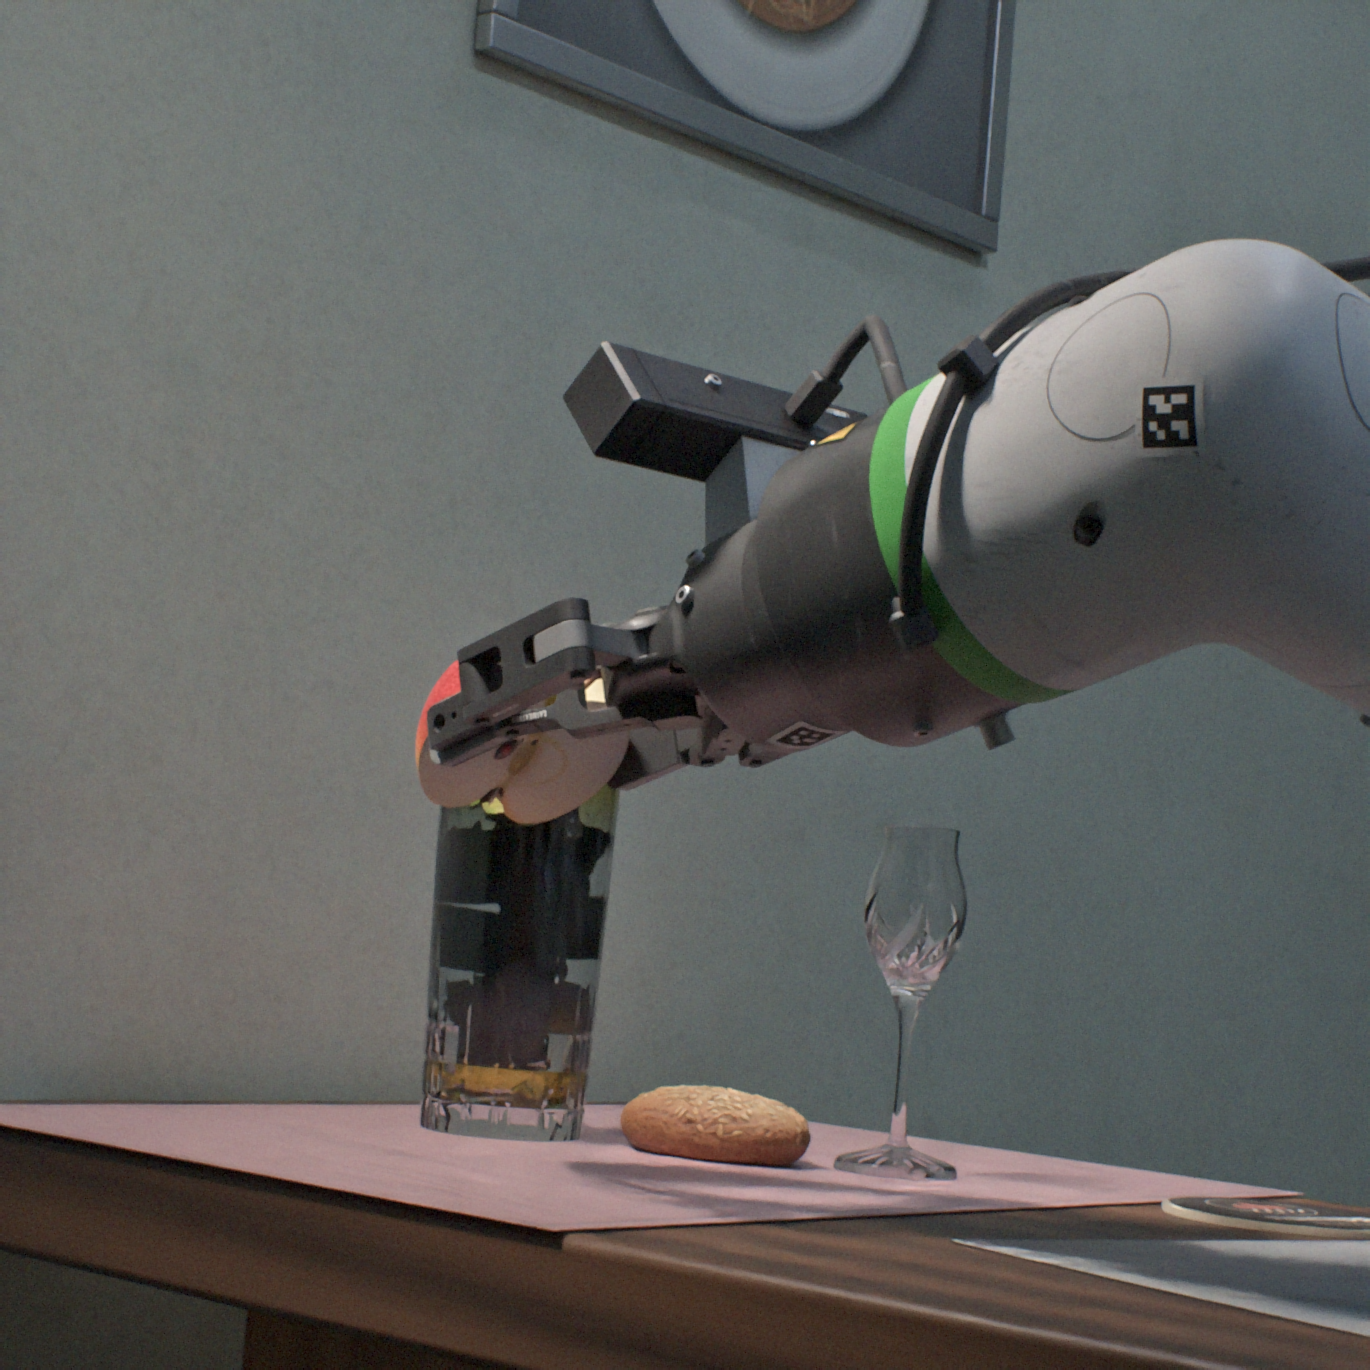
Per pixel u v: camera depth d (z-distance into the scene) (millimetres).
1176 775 1833
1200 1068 1863
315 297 1265
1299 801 1958
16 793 1148
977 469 789
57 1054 1166
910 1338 752
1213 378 736
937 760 1632
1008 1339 732
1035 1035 1714
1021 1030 1703
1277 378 733
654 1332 810
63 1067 1168
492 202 1349
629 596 1428
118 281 1182
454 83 1329
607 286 1412
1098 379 762
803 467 858
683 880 1464
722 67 1470
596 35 1396
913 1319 753
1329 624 783
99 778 1180
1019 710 1695
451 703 954
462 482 1337
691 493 1463
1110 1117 1780
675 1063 1461
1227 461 739
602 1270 826
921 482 793
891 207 1571
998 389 792
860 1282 784
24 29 1145
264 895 1249
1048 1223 987
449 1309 864
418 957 1321
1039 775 1712
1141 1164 1809
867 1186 1054
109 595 1182
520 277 1364
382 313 1296
